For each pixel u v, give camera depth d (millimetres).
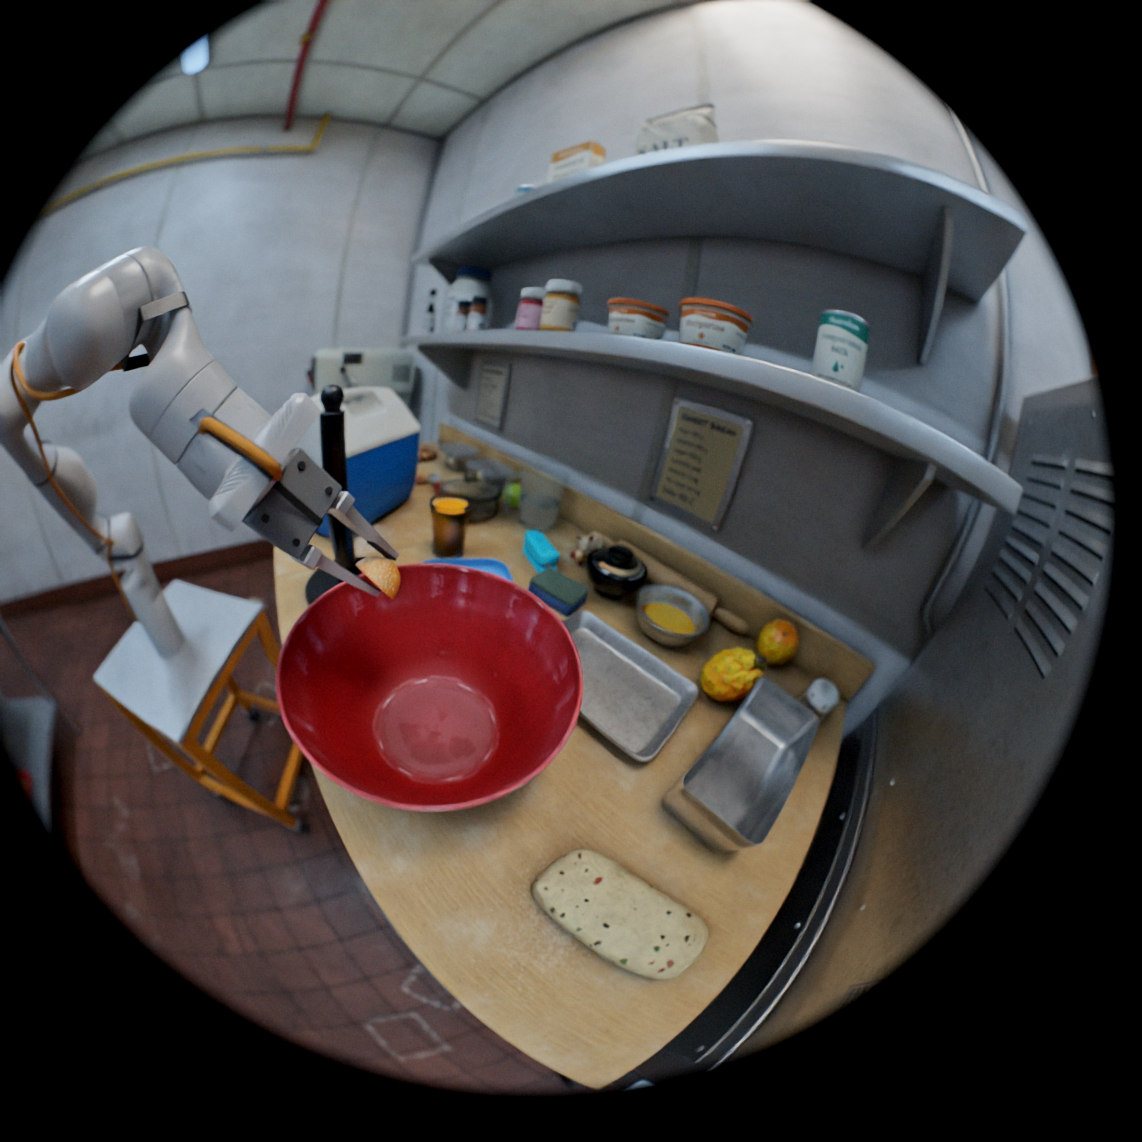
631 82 365
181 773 483
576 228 604
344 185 1055
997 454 147
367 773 227
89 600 740
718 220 393
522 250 816
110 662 266
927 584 287
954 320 158
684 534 696
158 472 1070
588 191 419
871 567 382
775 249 385
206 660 433
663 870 191
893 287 237
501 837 227
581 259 740
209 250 773
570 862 187
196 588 585
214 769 325
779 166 180
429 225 1382
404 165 1170
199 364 115
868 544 355
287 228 1014
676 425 655
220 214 690
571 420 897
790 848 175
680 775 302
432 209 1336
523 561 700
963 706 104
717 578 598
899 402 300
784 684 434
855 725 381
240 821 479
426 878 171
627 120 456
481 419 1231
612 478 827
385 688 357
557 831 239
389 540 685
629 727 369
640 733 361
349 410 628
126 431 832
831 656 413
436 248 825
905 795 112
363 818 211
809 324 394
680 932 103
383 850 186
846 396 227
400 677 377
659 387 674
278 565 527
